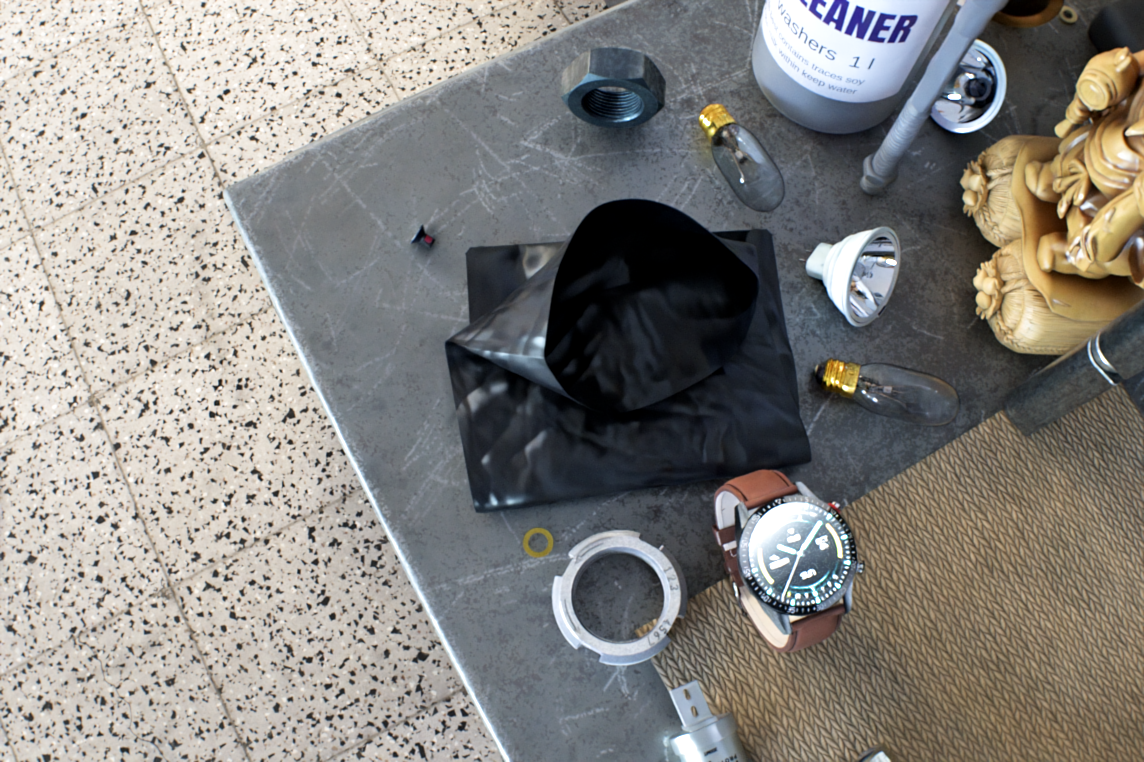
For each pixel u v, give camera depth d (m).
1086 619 0.454
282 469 1.364
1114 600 0.456
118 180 1.486
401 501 0.468
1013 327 0.472
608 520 0.467
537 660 0.448
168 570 1.320
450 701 1.281
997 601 0.456
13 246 1.452
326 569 1.326
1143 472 0.475
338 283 0.498
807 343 0.494
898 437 0.481
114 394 1.389
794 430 0.460
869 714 0.440
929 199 0.518
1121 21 0.521
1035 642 0.450
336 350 0.488
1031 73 0.544
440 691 1.285
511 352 0.439
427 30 1.569
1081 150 0.434
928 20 0.431
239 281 1.441
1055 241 0.446
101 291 1.433
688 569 0.461
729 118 0.509
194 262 1.449
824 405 0.485
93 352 1.406
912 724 0.439
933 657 0.448
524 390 0.471
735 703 0.441
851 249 0.467
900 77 0.477
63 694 1.268
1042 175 0.456
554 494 0.454
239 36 1.563
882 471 0.476
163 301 1.430
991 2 0.359
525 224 0.509
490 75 0.534
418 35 1.566
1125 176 0.388
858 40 0.445
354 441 0.475
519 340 0.436
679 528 0.466
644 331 0.482
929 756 0.435
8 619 1.294
